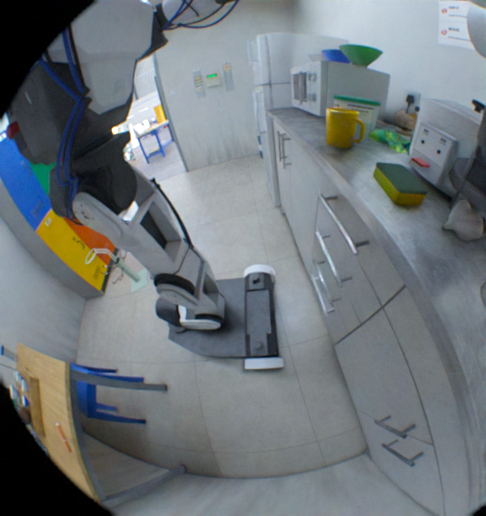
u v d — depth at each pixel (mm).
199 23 704
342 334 622
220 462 459
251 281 959
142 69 5396
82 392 259
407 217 233
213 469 415
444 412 134
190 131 1924
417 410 201
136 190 299
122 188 245
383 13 250
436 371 174
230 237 1454
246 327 824
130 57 86
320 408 701
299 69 594
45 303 456
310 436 598
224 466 443
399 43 347
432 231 215
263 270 1024
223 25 843
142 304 1065
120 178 231
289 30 1088
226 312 892
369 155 373
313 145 405
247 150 2457
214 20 737
